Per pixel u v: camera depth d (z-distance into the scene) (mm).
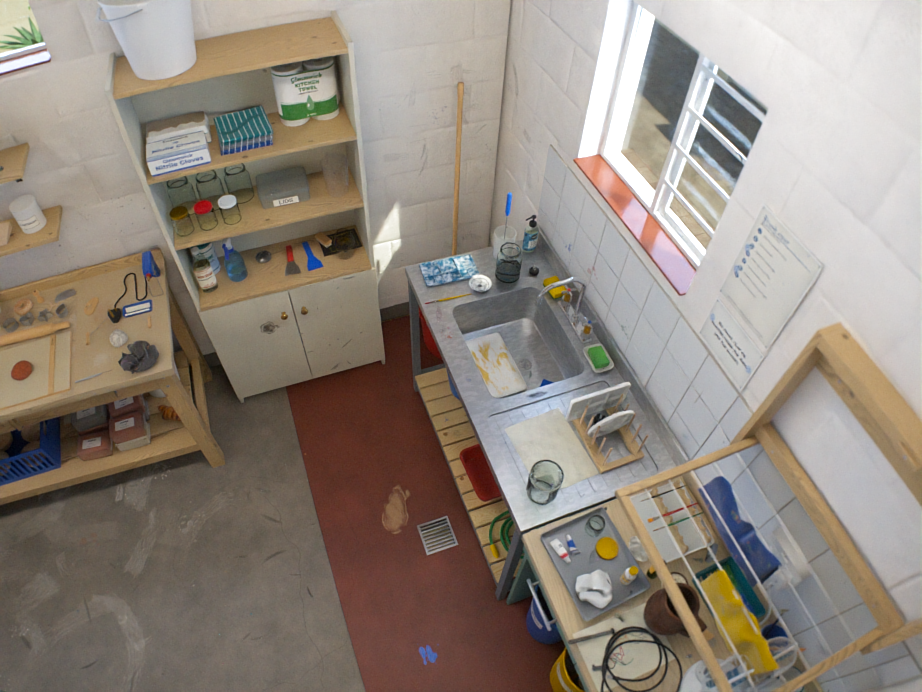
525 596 2536
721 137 1548
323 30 1974
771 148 1281
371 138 2531
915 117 931
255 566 2606
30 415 2178
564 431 2069
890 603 1220
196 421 2561
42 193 2134
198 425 2588
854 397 1209
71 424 2723
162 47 1677
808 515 1446
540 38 2137
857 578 1278
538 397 2143
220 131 2077
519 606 2549
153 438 2706
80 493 2761
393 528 2747
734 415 1652
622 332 2151
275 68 2029
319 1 2009
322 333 2904
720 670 1186
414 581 2601
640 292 1966
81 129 2015
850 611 1356
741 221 1442
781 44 1163
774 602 1655
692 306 1731
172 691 2256
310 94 2115
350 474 2904
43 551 2568
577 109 2044
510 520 2626
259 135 2068
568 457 2009
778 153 1266
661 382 1984
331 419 3086
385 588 2577
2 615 2367
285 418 3078
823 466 1371
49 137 1986
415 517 2784
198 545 2648
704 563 1788
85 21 1749
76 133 2019
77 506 2719
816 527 1384
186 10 1673
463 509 2817
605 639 1647
